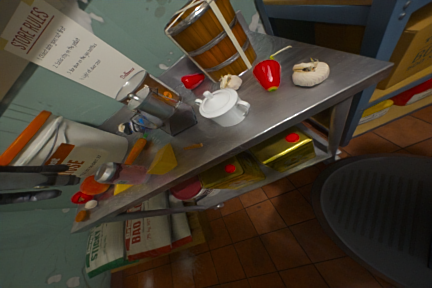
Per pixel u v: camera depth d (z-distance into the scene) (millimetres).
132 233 994
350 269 679
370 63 248
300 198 909
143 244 905
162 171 372
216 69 399
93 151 483
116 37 454
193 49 347
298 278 751
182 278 1047
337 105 330
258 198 1036
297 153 629
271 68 300
